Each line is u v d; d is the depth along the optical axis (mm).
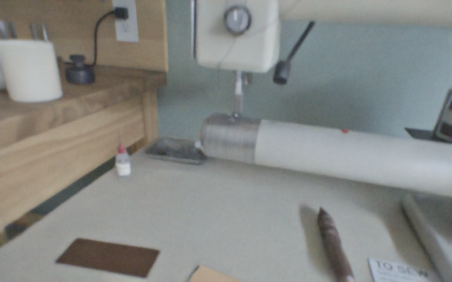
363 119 760
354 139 356
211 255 360
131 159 594
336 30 691
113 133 693
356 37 686
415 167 334
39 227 389
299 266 351
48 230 385
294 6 294
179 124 911
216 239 387
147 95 803
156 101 860
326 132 367
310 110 786
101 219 412
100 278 319
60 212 421
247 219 431
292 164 375
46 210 1265
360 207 478
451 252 349
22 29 893
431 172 331
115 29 814
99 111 632
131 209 438
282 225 423
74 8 820
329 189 527
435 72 674
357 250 383
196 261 350
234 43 314
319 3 285
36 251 350
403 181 345
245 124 386
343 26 684
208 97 848
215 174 555
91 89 581
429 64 671
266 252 370
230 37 312
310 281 331
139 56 829
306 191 516
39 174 504
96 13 809
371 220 447
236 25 285
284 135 369
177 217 426
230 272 337
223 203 466
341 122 778
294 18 314
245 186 520
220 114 410
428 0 259
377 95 727
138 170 552
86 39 850
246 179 544
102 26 821
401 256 377
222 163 601
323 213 421
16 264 330
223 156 401
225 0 299
